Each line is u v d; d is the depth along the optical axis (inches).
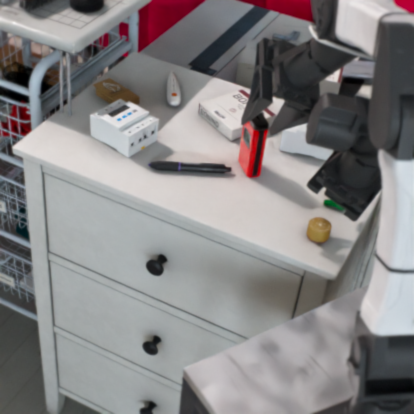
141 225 49.77
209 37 76.60
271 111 54.44
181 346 55.26
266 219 46.88
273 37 77.63
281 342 38.61
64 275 56.94
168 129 53.38
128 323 56.65
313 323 39.76
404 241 30.15
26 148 50.40
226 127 52.73
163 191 48.13
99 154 50.54
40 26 51.37
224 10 81.60
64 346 62.71
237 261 47.57
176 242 49.15
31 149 50.36
